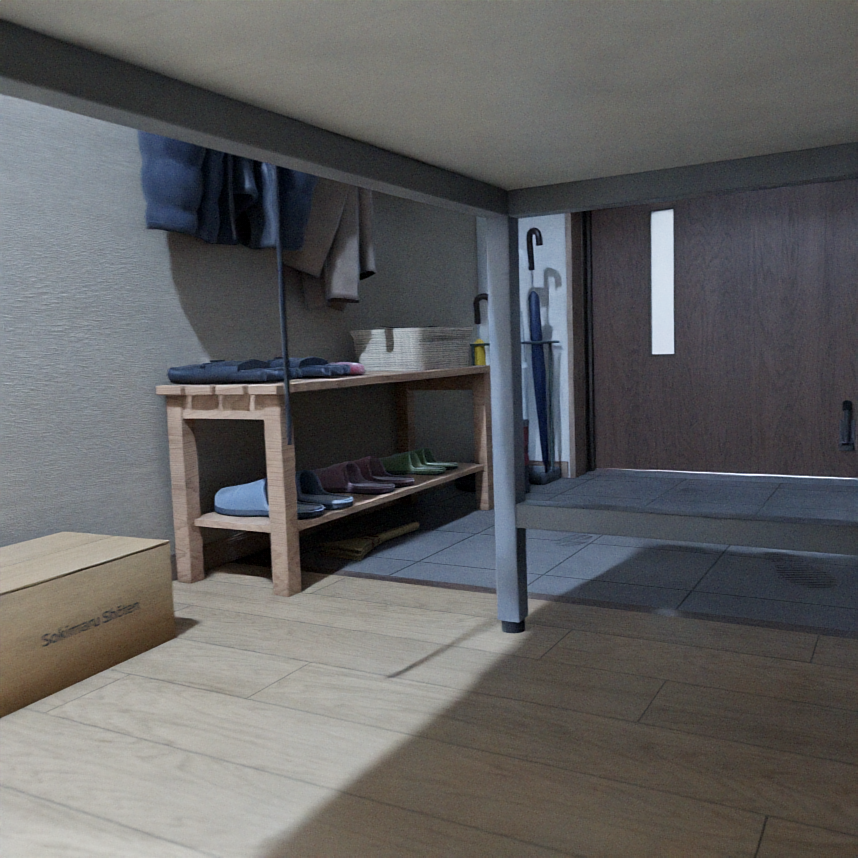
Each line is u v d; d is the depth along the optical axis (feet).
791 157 3.758
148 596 4.627
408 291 8.823
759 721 3.529
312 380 5.764
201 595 5.643
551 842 2.731
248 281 6.687
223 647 4.633
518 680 4.031
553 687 3.936
